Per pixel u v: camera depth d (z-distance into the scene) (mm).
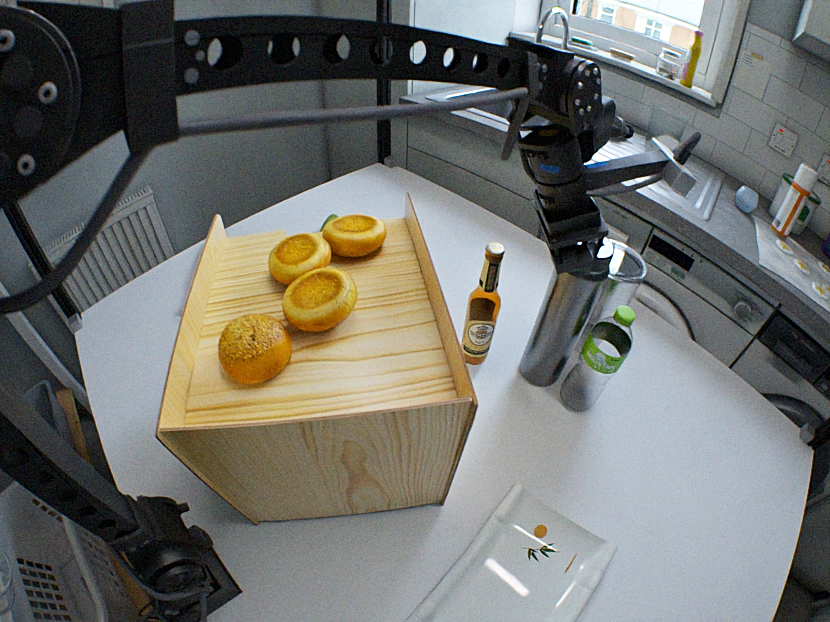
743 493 469
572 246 423
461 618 387
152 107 108
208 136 1177
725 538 423
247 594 396
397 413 289
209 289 422
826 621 589
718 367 654
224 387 340
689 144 313
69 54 69
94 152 888
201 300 394
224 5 896
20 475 137
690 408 592
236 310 406
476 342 605
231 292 425
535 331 571
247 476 342
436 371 361
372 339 384
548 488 510
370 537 464
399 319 403
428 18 962
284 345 350
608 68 1076
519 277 808
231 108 1175
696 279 790
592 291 465
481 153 1058
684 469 514
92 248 985
